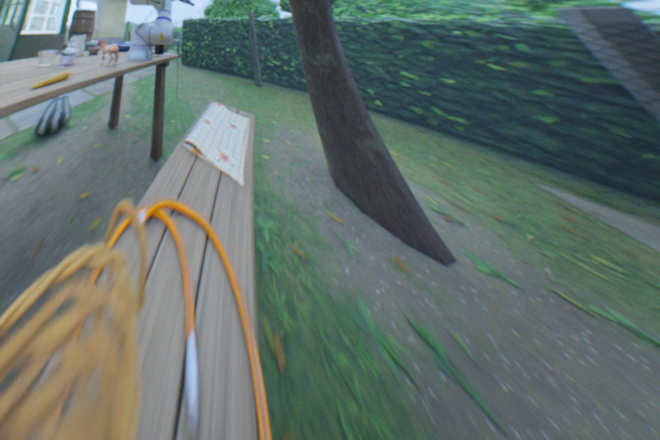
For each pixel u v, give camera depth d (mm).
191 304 360
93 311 280
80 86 631
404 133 1907
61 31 3143
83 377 266
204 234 447
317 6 1276
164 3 968
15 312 269
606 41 1726
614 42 1715
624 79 1717
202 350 341
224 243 438
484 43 2071
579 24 1786
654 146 1632
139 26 1056
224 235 450
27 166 1139
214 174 584
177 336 347
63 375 268
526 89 1968
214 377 328
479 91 2031
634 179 1816
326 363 646
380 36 2344
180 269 400
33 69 816
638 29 1699
